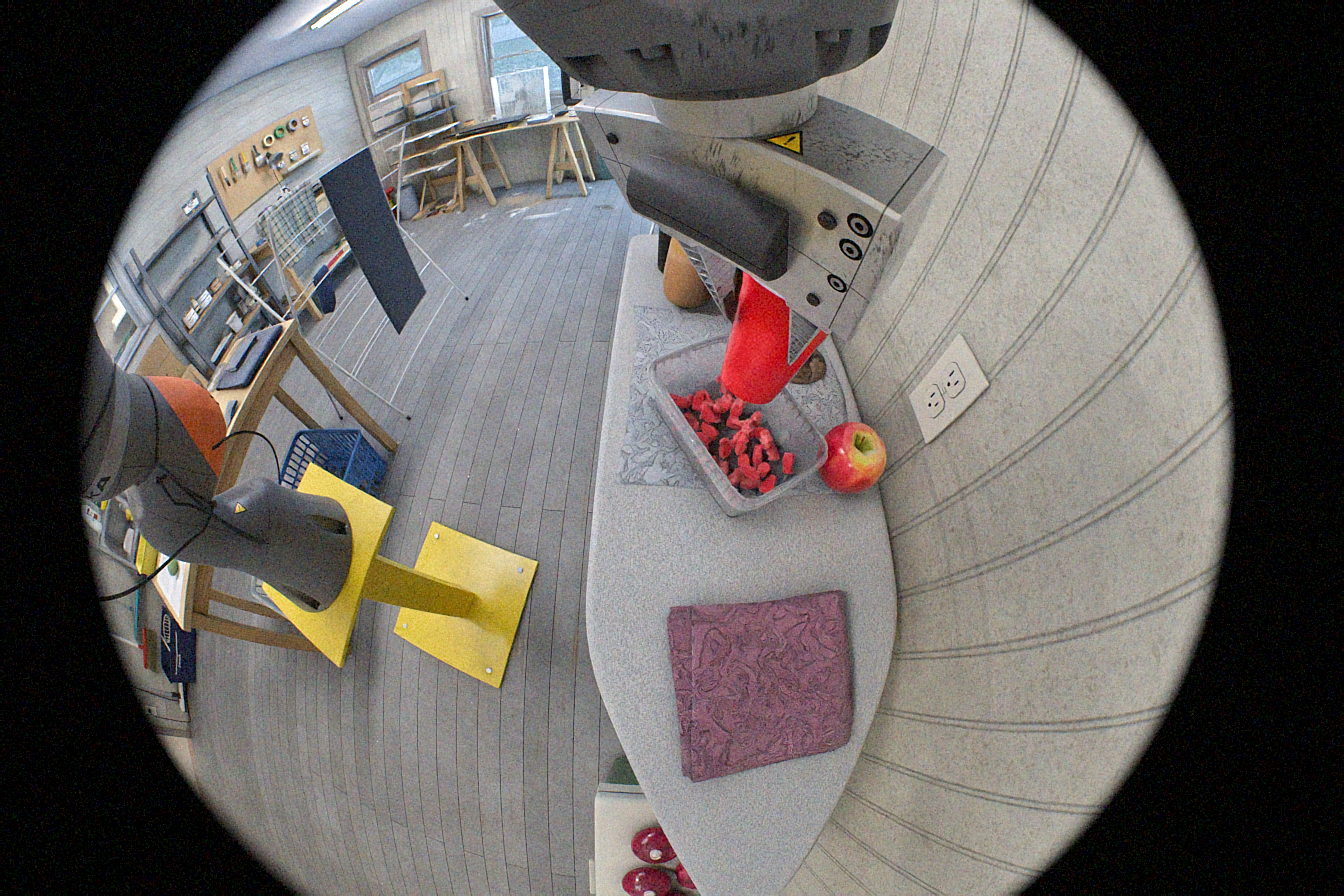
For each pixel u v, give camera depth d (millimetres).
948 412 292
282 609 382
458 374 1568
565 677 966
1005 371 211
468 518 1220
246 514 267
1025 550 177
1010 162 132
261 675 681
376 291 1096
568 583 1127
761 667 286
